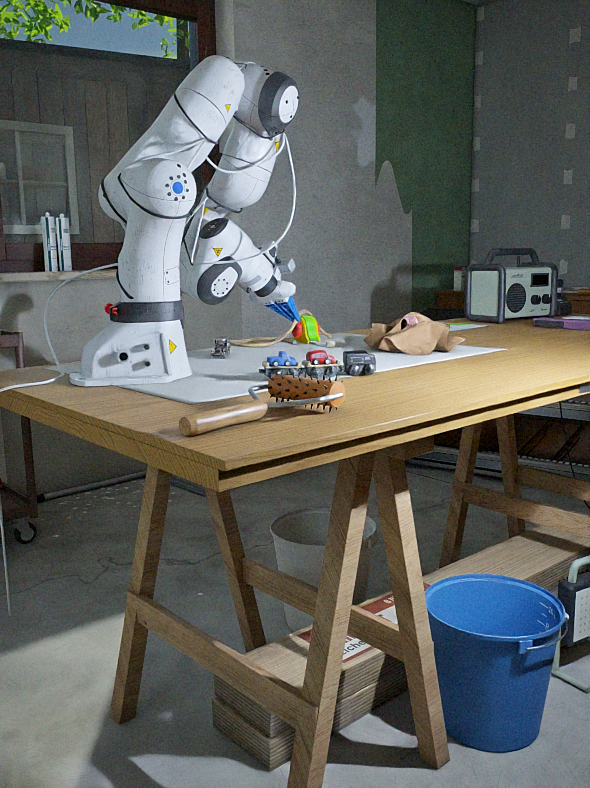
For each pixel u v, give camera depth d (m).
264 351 1.731
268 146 1.547
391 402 1.137
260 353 1.698
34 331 2.999
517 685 1.445
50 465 3.118
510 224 4.555
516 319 2.416
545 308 2.394
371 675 1.615
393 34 4.101
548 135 4.295
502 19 4.414
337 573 1.188
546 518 2.104
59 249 3.084
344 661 1.589
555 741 1.525
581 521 2.022
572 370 1.405
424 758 1.467
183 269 1.632
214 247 1.585
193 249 1.600
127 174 1.296
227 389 1.260
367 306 4.246
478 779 1.419
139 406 1.136
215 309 3.563
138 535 1.614
